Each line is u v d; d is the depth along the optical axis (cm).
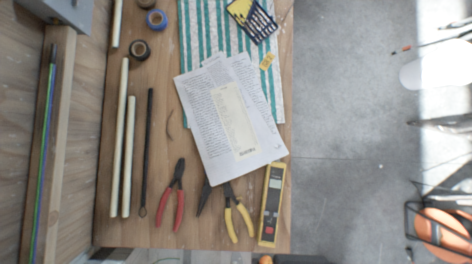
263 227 42.5
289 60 48.1
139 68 47.8
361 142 132.5
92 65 43.1
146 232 44.9
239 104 46.5
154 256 68.1
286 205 45.5
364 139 132.7
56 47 30.8
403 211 129.3
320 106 134.3
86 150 42.3
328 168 131.1
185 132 46.6
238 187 45.7
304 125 133.2
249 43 47.9
